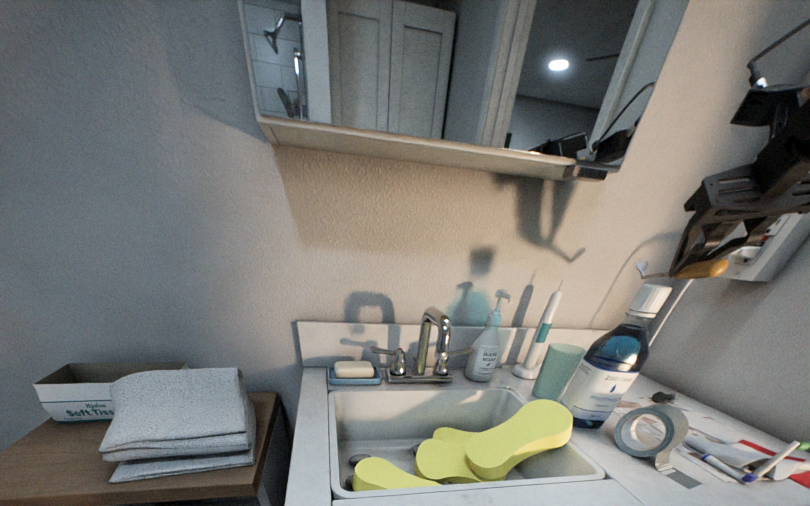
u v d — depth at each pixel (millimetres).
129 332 572
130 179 439
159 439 414
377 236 534
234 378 486
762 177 326
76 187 436
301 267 547
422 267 579
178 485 429
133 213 464
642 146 510
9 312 521
